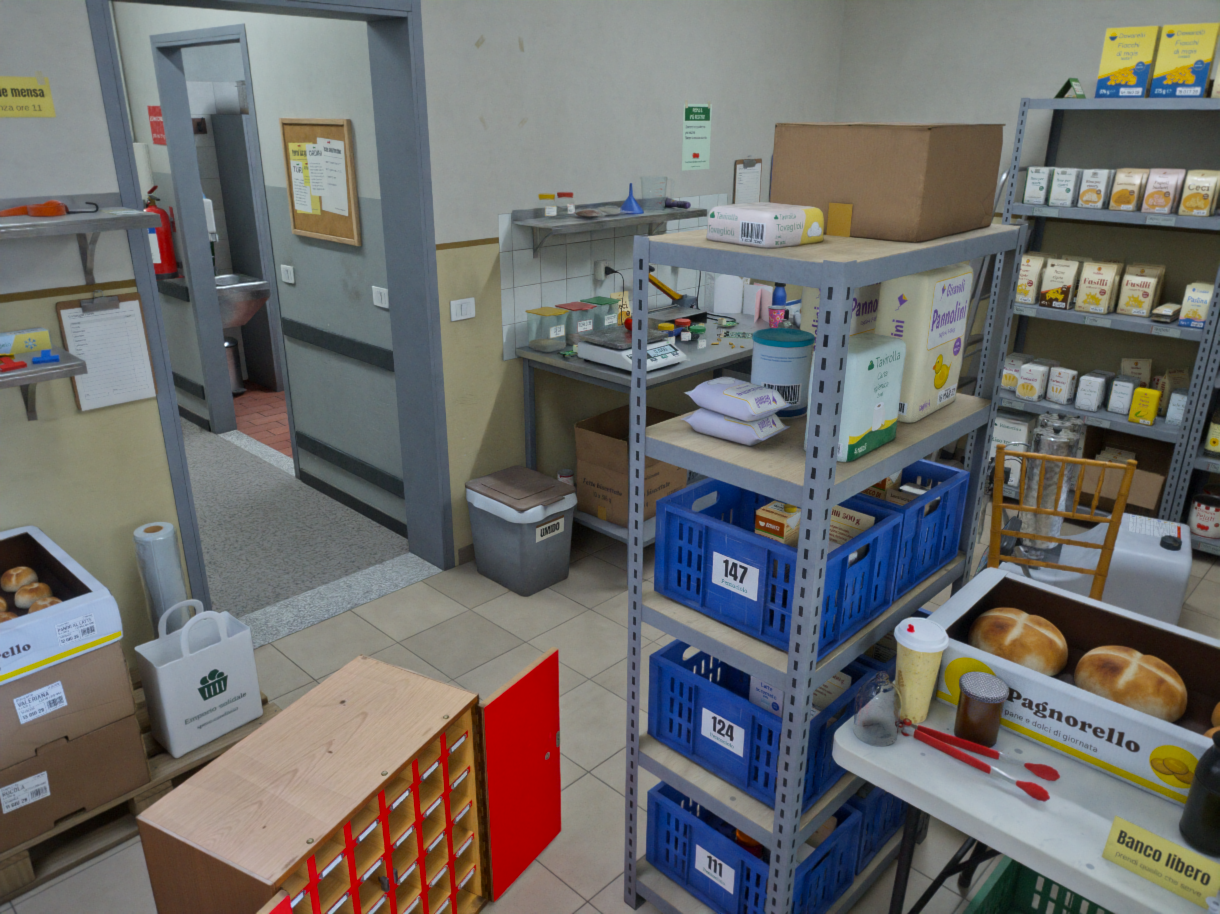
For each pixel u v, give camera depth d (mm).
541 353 3731
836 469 1623
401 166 3339
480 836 2165
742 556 1775
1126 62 3721
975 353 4563
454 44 3261
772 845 1825
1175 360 4241
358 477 4344
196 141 5915
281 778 1772
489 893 2216
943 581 2058
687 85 4188
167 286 5374
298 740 1879
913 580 1977
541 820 2337
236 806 1701
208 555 3979
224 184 6036
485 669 3180
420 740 1881
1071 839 1462
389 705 1991
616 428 4054
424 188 3314
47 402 2603
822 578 1606
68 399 2641
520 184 3634
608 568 3889
